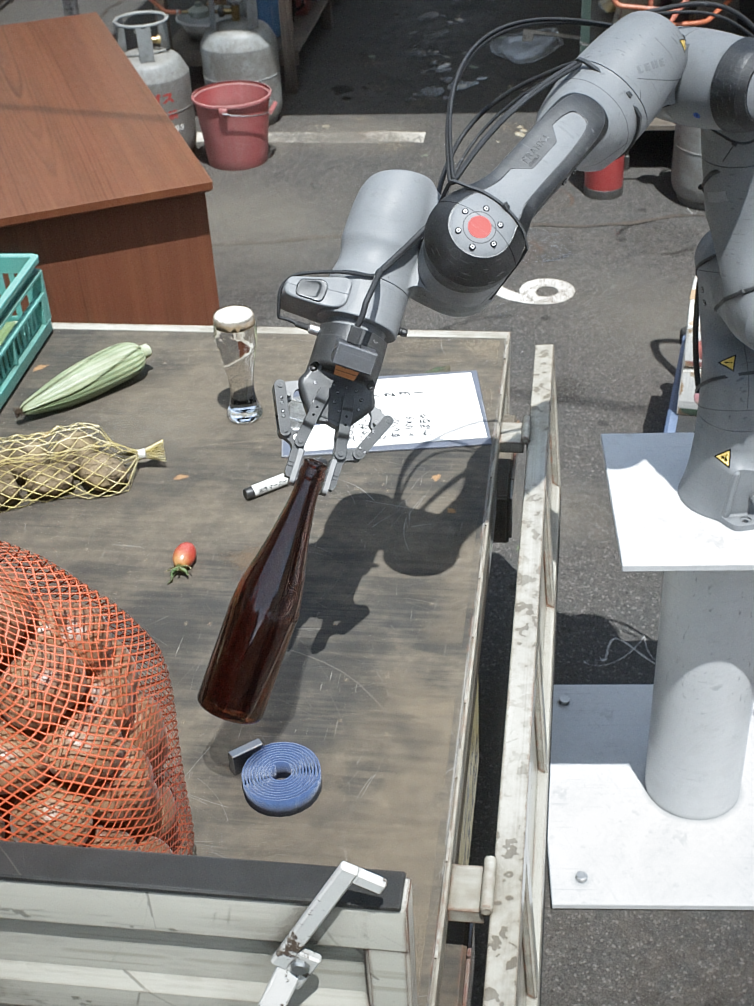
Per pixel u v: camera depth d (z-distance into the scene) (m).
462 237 1.339
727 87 1.501
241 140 4.762
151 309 2.950
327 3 6.012
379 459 2.053
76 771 1.148
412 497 1.967
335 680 1.656
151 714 1.250
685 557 1.876
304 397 1.421
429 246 1.360
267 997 1.059
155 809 1.308
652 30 1.476
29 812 1.185
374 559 1.850
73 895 1.064
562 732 2.463
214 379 2.277
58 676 1.157
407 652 1.691
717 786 2.238
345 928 1.042
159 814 1.238
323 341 1.418
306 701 1.628
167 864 1.061
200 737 1.587
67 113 3.187
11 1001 1.168
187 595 1.806
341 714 1.607
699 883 2.174
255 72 5.035
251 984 1.118
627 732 2.455
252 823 1.475
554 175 1.383
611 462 2.077
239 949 1.095
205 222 2.884
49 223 2.773
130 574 1.849
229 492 2.000
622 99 1.455
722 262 1.731
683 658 2.102
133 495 2.006
